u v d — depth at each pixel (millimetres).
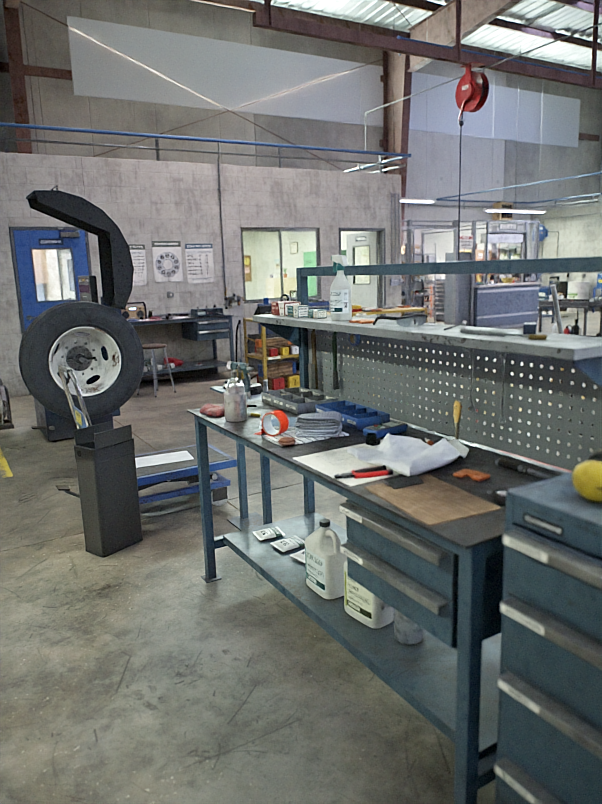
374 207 10461
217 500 4054
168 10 13427
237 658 2470
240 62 14350
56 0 12326
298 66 15090
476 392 2220
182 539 3593
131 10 13053
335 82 15663
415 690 1917
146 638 2626
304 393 3056
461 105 7926
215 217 9087
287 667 2404
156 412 6914
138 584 3087
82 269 8263
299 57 15066
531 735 1385
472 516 1601
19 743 2052
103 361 5677
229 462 4045
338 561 2440
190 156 14169
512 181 19362
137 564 3301
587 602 1213
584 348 1551
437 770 1887
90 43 12705
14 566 3323
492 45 17279
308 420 2378
